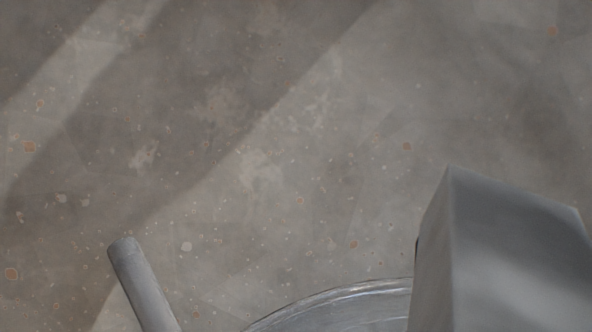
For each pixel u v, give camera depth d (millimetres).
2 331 282
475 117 273
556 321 85
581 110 273
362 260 278
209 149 276
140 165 276
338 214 277
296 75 273
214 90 274
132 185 277
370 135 274
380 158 275
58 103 275
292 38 272
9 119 275
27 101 275
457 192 100
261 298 280
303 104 274
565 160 274
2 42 273
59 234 279
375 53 272
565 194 276
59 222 278
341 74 273
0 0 272
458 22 271
